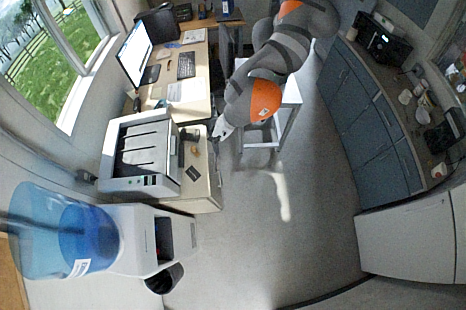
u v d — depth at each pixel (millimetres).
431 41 610
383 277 954
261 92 457
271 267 1293
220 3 1728
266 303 1148
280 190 1578
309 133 1819
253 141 1794
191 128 1047
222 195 1575
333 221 1427
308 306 1021
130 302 745
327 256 1294
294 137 1802
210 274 1278
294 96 1067
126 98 1151
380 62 1030
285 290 1192
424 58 763
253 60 452
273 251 1352
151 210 708
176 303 1146
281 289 1199
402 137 863
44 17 337
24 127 333
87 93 756
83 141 731
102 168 688
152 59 1340
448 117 514
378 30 884
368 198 1273
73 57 665
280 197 1551
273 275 1260
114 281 700
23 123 326
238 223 1467
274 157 1715
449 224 380
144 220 627
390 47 868
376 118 1099
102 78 900
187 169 938
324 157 1699
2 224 161
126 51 856
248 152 1745
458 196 349
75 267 260
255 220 1474
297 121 1885
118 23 984
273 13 3143
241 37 1752
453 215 370
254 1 1740
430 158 699
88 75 819
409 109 864
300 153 1725
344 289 1085
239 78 455
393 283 767
